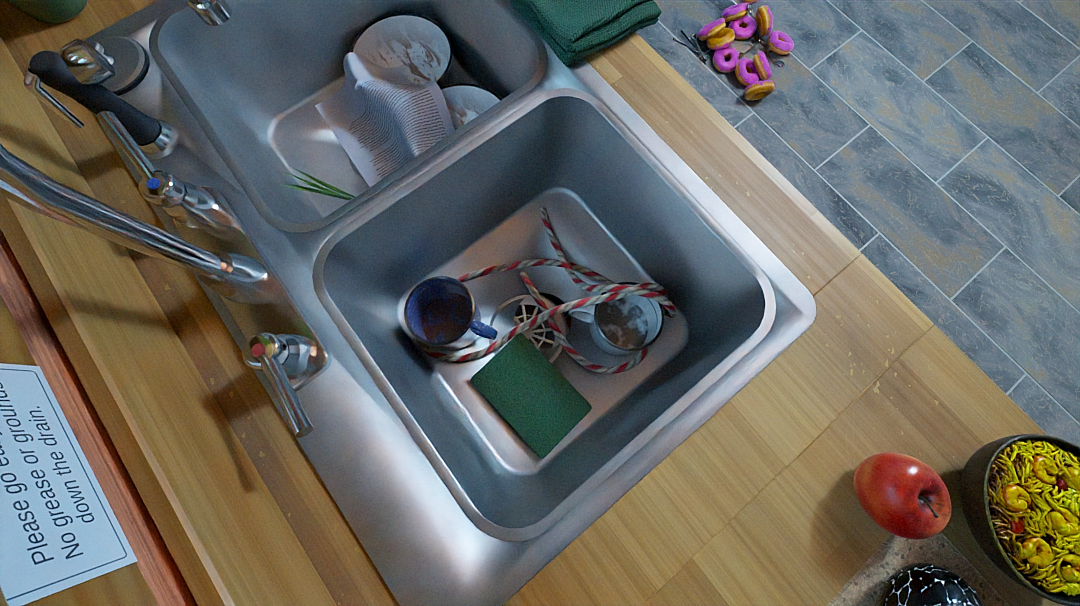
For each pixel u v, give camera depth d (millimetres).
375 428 408
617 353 586
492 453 578
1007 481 355
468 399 600
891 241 1449
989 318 1386
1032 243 1452
